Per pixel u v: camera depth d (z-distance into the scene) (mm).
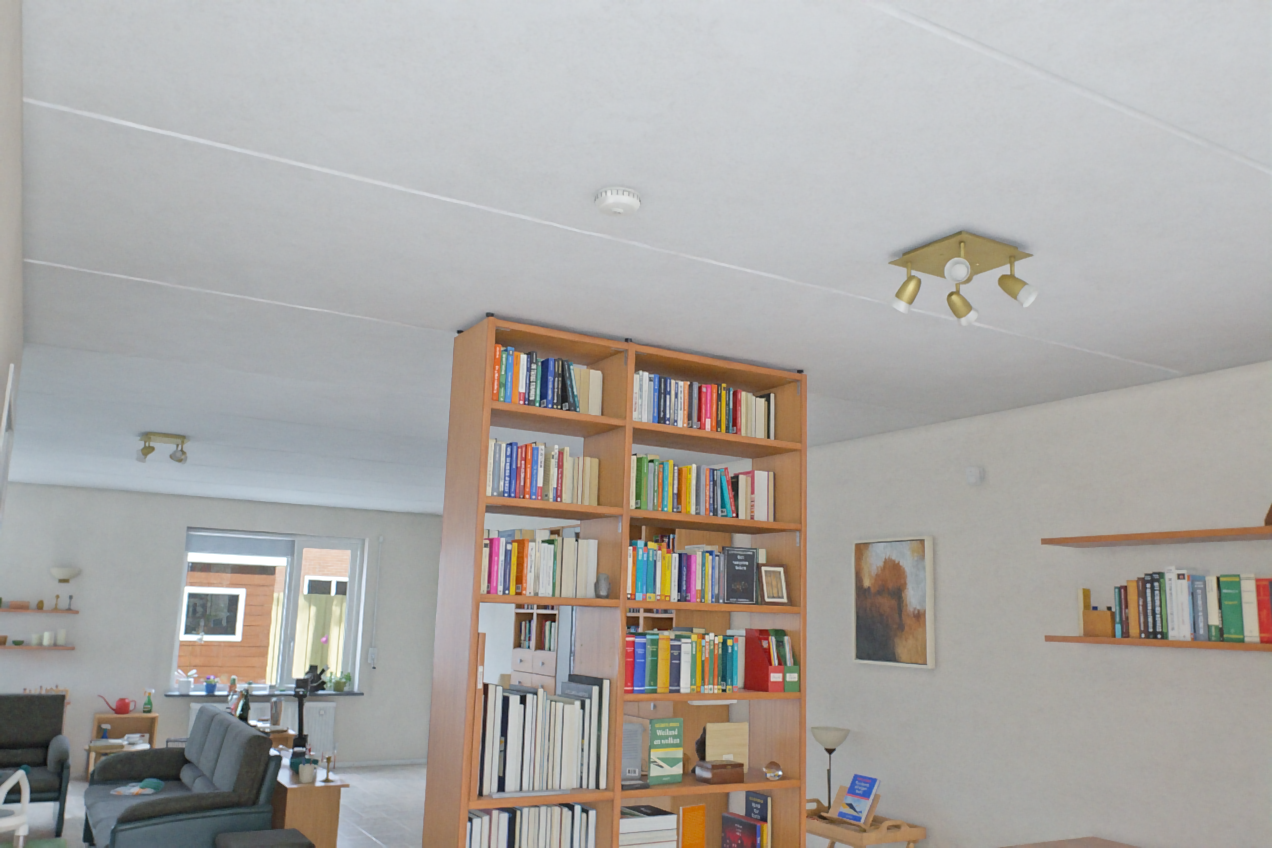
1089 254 2827
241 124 2221
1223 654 3881
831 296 3266
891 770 5261
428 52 1909
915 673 5196
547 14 1775
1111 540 4062
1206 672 3928
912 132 2158
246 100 2114
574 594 3766
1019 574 4721
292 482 8765
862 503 5672
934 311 3388
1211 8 1696
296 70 1989
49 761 7122
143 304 3605
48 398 5383
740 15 1759
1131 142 2171
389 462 7356
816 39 1825
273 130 2245
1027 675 4621
